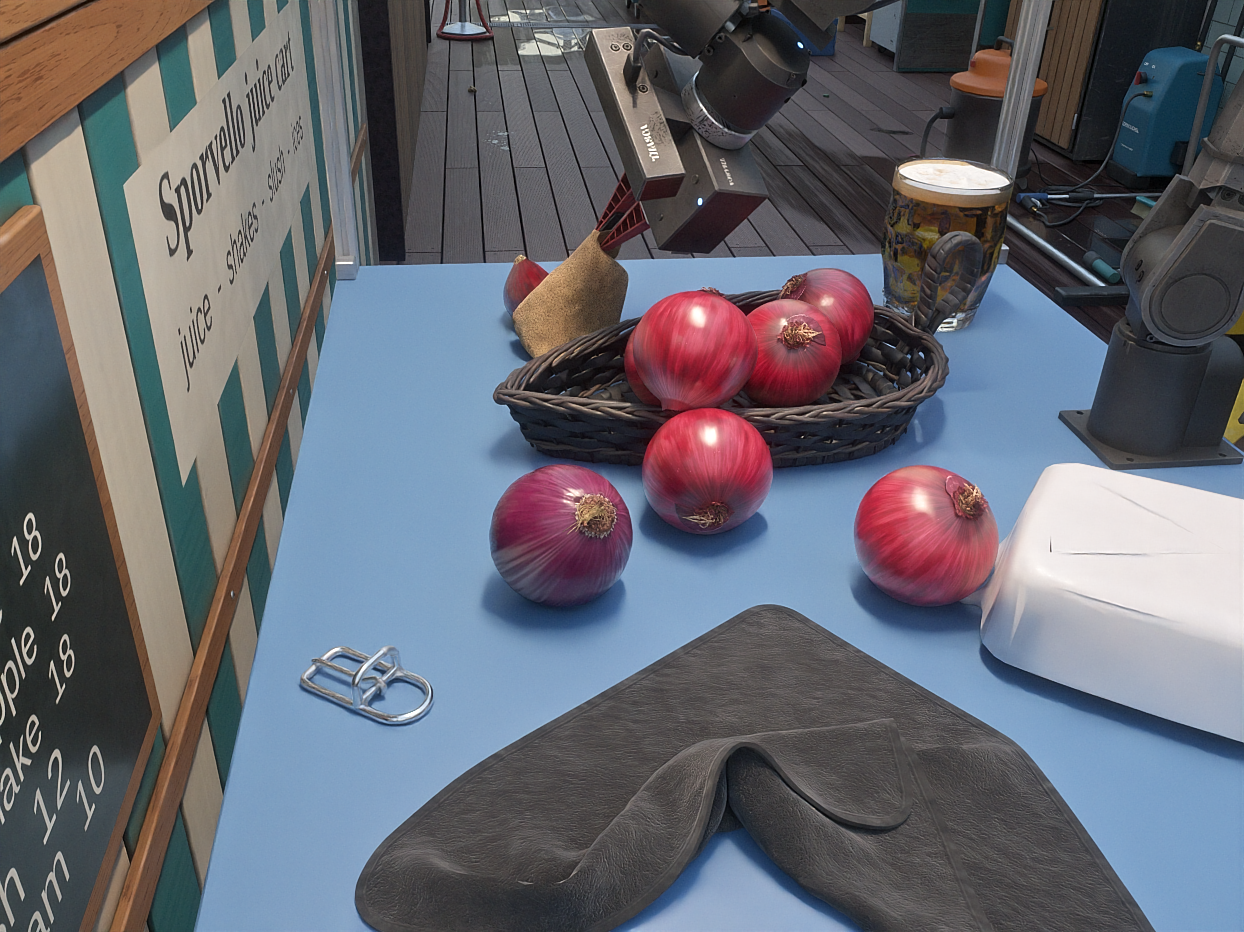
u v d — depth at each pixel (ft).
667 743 1.721
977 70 13.826
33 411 1.821
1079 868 1.533
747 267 3.597
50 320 1.908
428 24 22.524
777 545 2.214
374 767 1.671
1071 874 1.524
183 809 2.739
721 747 1.533
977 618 2.025
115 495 2.314
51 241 2.016
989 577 2.137
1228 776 1.700
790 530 2.262
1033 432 2.658
